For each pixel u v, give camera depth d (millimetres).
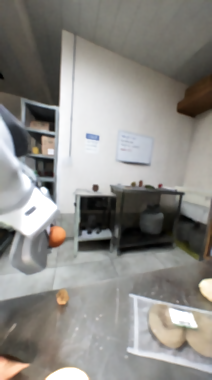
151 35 1612
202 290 465
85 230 1847
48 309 366
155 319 342
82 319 350
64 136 1840
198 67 1995
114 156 2133
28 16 1528
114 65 1907
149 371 267
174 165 2573
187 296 451
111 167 2146
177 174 2635
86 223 2102
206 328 336
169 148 2468
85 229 1842
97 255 1718
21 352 277
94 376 254
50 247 329
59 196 1949
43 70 2337
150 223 1950
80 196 1529
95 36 1689
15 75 2572
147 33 1594
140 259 1722
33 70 2045
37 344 292
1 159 168
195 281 523
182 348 309
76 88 1793
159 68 2082
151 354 294
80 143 1926
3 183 177
